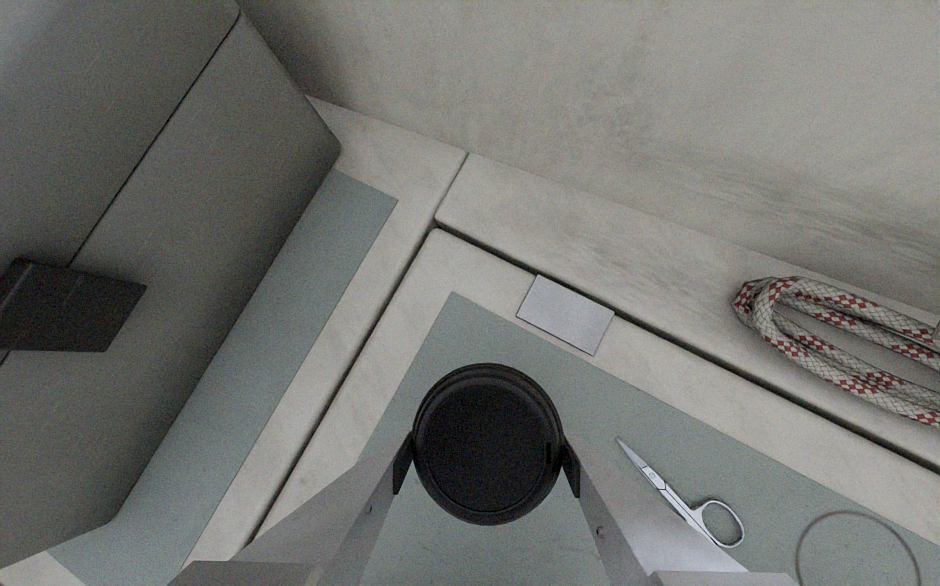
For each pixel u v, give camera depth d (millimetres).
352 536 98
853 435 231
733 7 145
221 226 230
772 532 224
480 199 282
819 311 225
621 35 171
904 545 216
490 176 284
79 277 165
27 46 131
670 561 85
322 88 298
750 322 239
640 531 97
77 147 153
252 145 223
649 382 247
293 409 268
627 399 245
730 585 74
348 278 280
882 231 202
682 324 251
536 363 255
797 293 227
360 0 213
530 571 233
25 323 156
